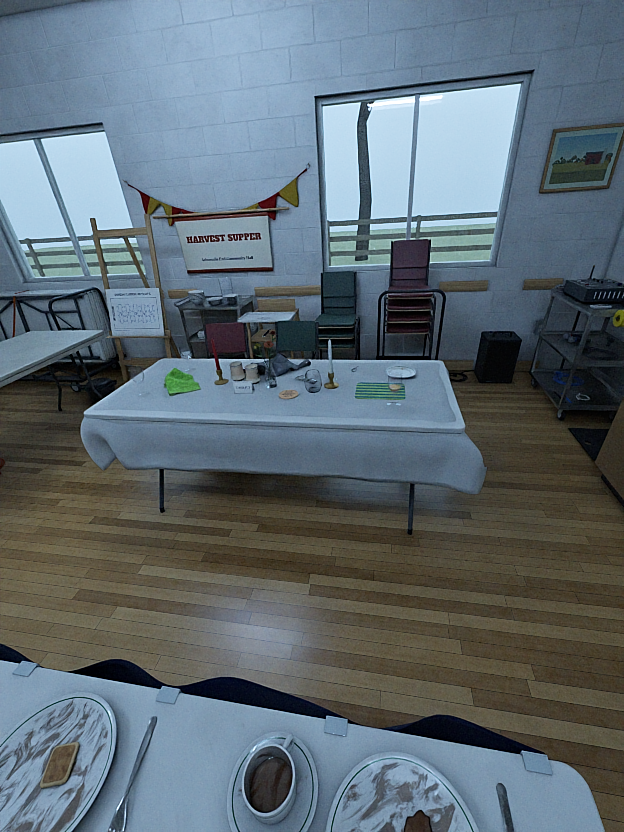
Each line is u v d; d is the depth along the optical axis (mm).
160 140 3110
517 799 554
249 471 1756
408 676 1355
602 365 2496
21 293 3874
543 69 2510
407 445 1526
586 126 2608
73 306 3831
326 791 574
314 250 3372
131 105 3012
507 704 1263
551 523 1942
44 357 2559
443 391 1732
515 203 2934
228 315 3854
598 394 2838
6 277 4051
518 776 576
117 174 3361
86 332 3066
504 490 2180
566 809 542
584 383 3013
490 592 1624
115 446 1773
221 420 1638
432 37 2517
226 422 1639
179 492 2335
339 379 1933
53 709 679
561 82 2529
